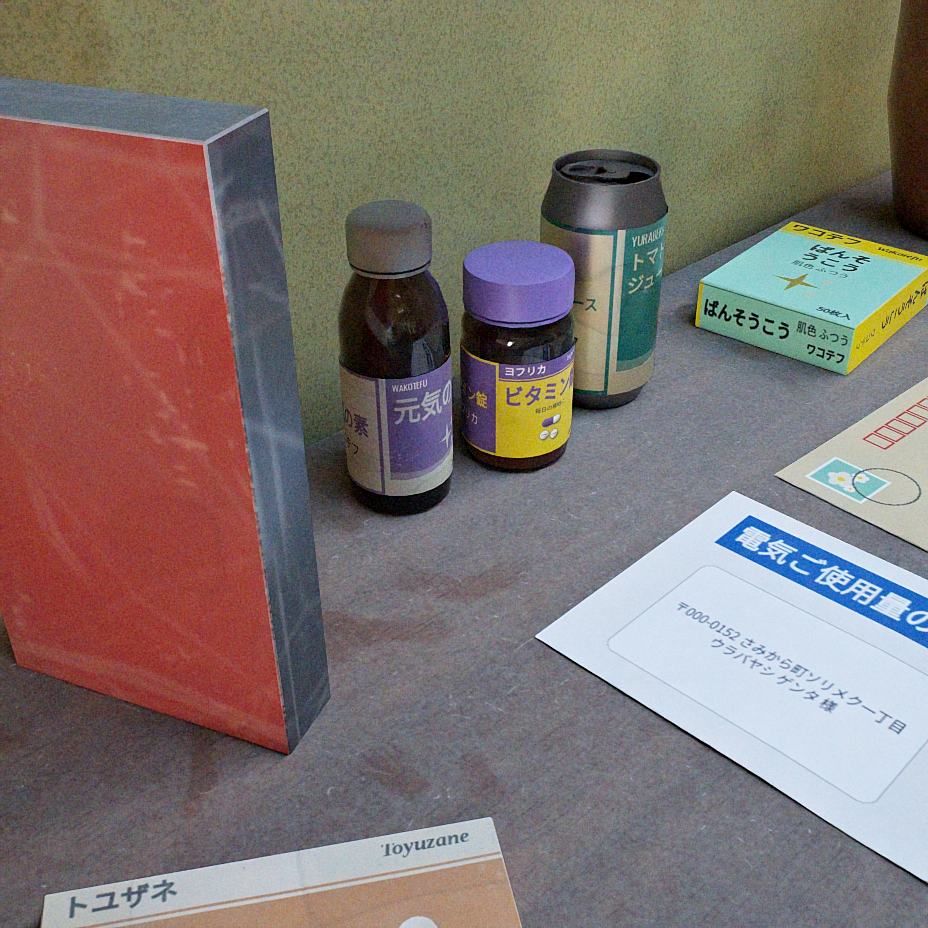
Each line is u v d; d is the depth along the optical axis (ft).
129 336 0.936
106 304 0.927
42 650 1.229
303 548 1.084
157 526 1.047
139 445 1.000
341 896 0.981
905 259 1.929
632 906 1.006
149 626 1.131
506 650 1.277
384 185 1.614
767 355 1.836
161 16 1.287
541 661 1.262
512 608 1.336
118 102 0.891
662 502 1.507
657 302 1.644
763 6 2.065
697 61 1.996
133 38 1.275
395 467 1.440
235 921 0.962
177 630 1.117
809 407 1.701
